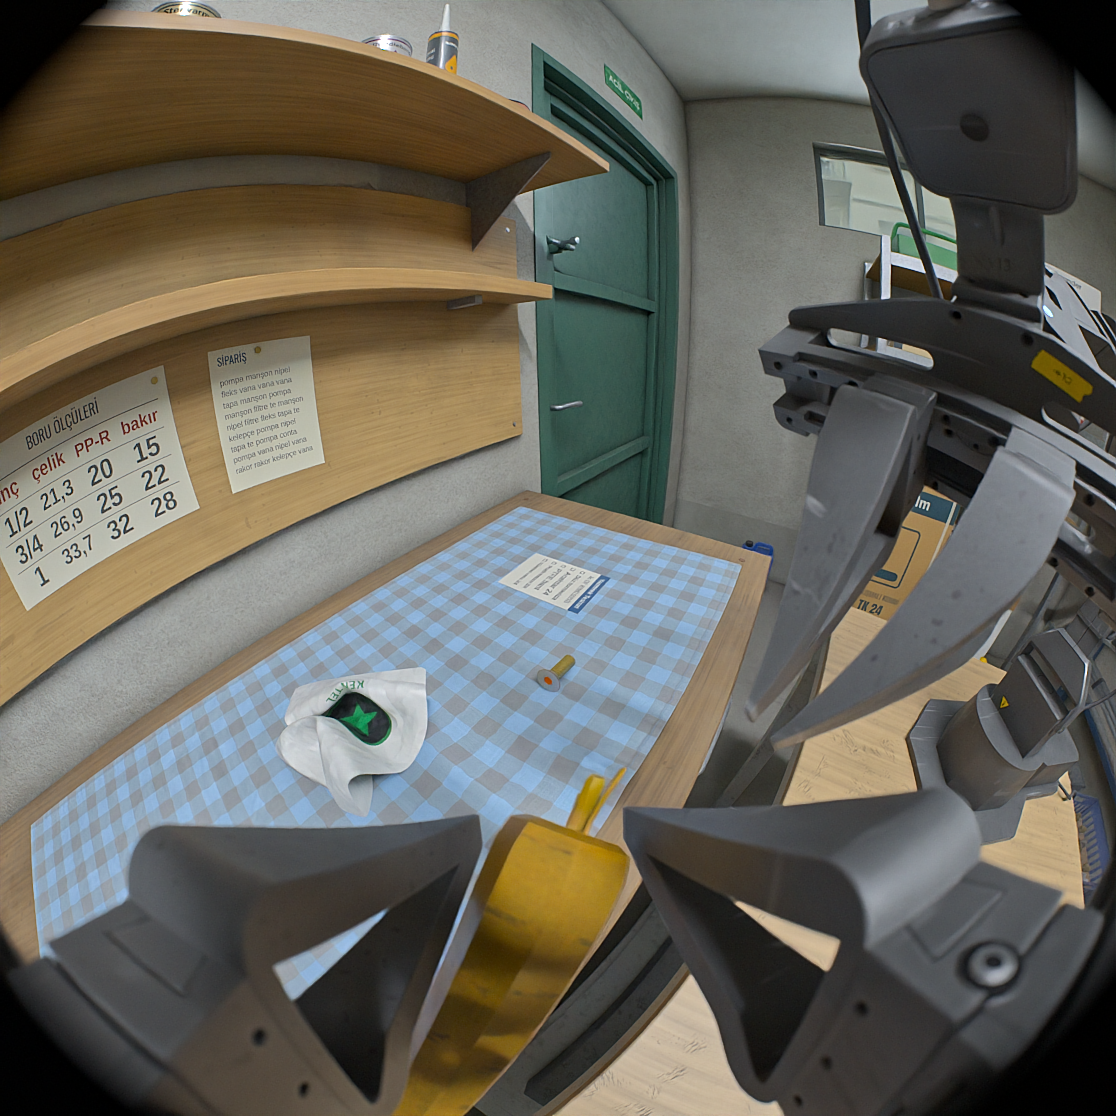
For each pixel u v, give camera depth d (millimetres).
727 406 1767
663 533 739
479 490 819
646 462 1852
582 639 488
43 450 137
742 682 1396
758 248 1280
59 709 170
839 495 63
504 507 860
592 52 482
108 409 204
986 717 186
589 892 54
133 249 147
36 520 142
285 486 446
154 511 290
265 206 258
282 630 488
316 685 390
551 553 678
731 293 1474
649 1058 83
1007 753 144
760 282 1365
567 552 681
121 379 207
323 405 458
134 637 291
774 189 1063
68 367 124
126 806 177
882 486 56
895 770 245
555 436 1127
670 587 582
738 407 1735
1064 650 119
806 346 95
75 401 161
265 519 432
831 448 67
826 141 753
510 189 458
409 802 288
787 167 956
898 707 309
